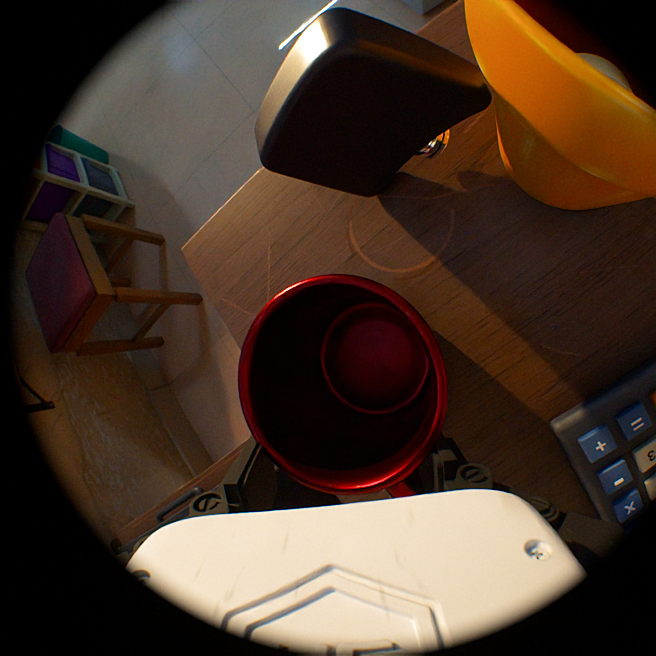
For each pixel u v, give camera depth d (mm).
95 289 766
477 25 83
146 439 955
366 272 203
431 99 126
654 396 142
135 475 844
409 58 103
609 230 167
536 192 163
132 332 1176
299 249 216
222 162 1146
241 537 64
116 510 724
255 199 226
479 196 187
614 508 144
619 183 85
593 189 117
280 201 221
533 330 176
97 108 1394
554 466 170
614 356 164
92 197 1120
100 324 1075
